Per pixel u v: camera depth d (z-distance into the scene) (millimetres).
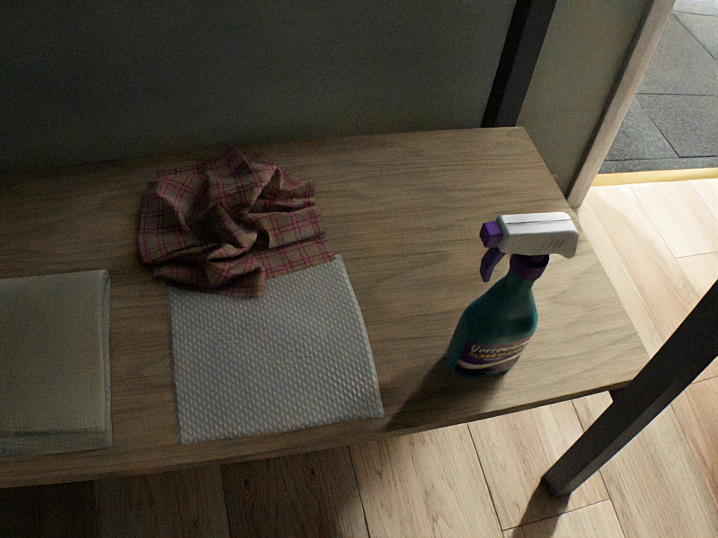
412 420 638
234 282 718
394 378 666
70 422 586
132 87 839
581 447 793
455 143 912
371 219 803
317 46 860
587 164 1169
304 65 881
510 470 911
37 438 575
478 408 652
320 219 772
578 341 716
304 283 731
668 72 1689
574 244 531
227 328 682
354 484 879
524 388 671
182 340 669
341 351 679
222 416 620
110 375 634
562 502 883
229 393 636
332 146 882
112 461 577
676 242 1246
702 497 895
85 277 666
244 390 640
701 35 1896
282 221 758
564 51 954
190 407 622
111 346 655
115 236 748
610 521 867
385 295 732
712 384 1032
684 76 1691
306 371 661
